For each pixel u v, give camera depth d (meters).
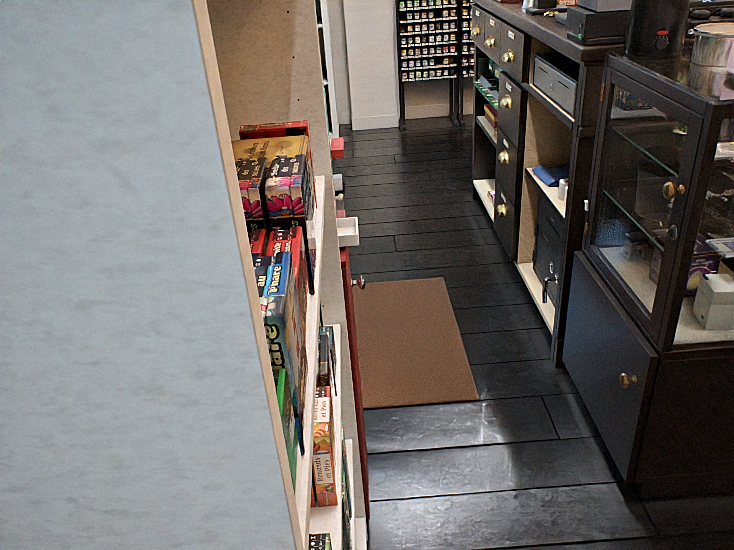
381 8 4.044
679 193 1.168
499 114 2.397
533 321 2.236
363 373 2.033
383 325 2.266
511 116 2.218
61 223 0.206
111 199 0.203
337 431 0.924
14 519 0.276
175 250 0.213
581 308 1.707
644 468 1.471
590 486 1.586
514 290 2.426
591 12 1.490
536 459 1.675
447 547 1.461
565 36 1.637
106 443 0.255
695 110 1.100
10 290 0.218
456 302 2.379
